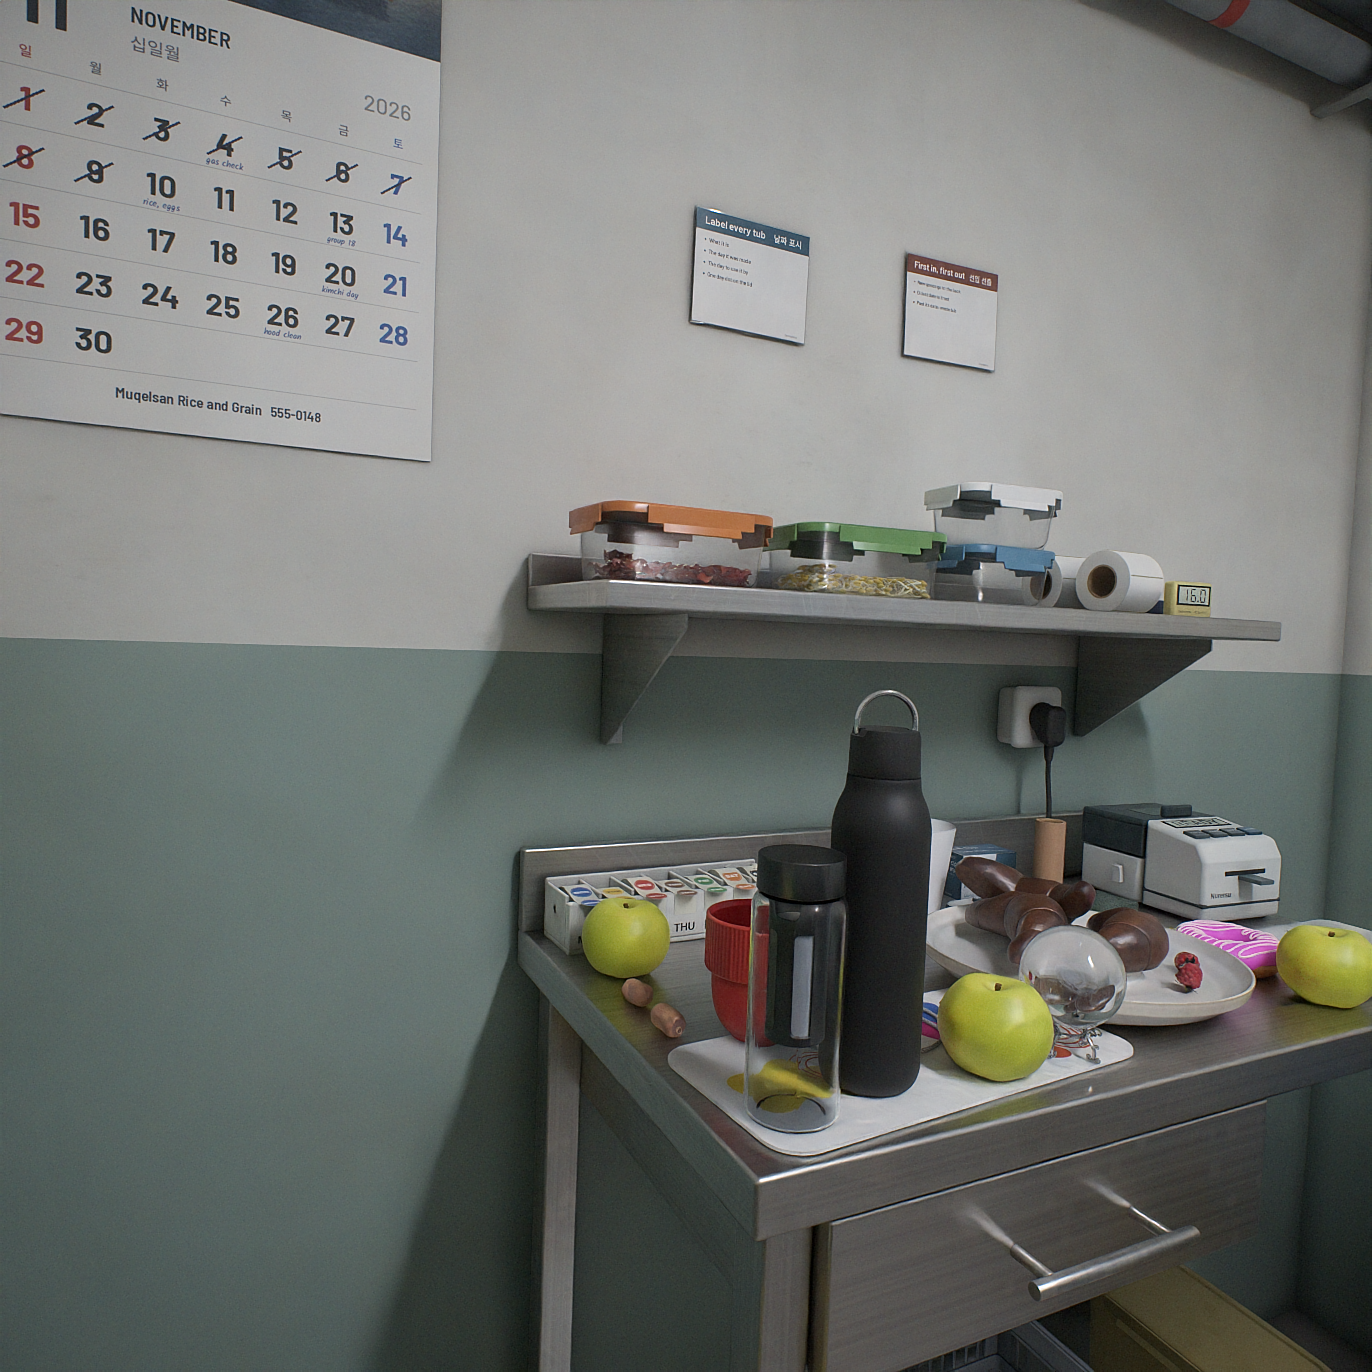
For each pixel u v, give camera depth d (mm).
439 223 966
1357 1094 1646
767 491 1151
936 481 1262
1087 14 1326
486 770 1022
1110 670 1338
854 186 1178
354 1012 978
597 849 1058
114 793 872
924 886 677
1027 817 1339
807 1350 638
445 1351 1042
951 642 1290
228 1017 926
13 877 842
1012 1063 692
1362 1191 1637
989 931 989
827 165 1159
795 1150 605
